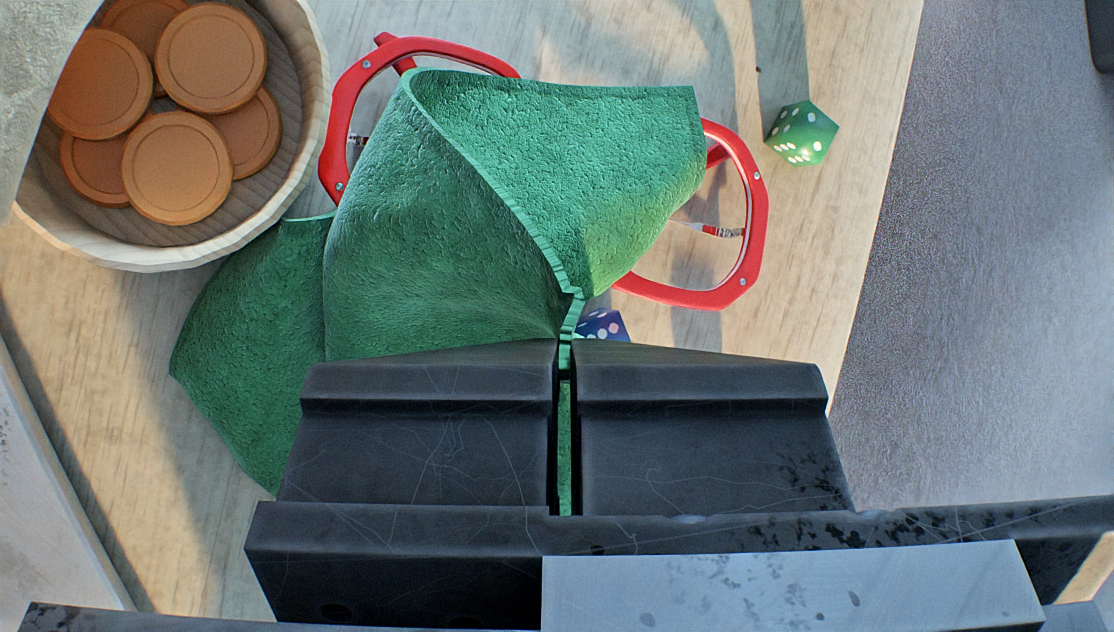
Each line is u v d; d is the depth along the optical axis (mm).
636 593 62
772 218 298
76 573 215
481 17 259
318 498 74
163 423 235
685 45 283
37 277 221
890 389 1253
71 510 216
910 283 1253
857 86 307
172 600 238
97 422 228
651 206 248
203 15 216
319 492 74
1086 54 1375
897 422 1262
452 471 77
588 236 243
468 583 68
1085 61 1375
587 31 271
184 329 230
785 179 299
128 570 233
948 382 1293
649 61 278
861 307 1224
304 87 229
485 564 66
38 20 177
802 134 281
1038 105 1334
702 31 284
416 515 68
